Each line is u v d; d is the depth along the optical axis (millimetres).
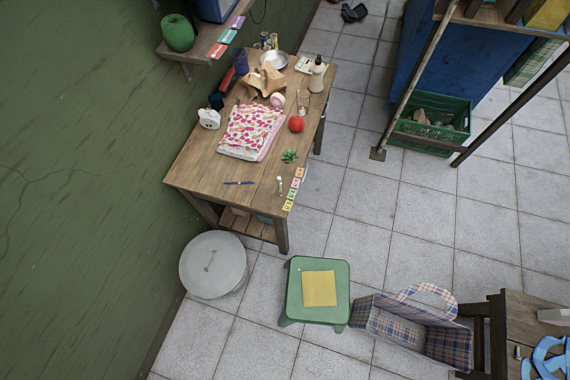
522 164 1871
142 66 797
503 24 1040
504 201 1748
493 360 1087
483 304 1267
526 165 1866
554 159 1883
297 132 1115
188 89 1043
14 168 554
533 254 1589
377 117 2097
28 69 530
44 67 556
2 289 594
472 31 1461
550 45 1368
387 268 1575
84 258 784
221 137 1113
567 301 1469
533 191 1775
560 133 1983
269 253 1634
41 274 672
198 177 1029
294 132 1115
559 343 1016
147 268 1104
